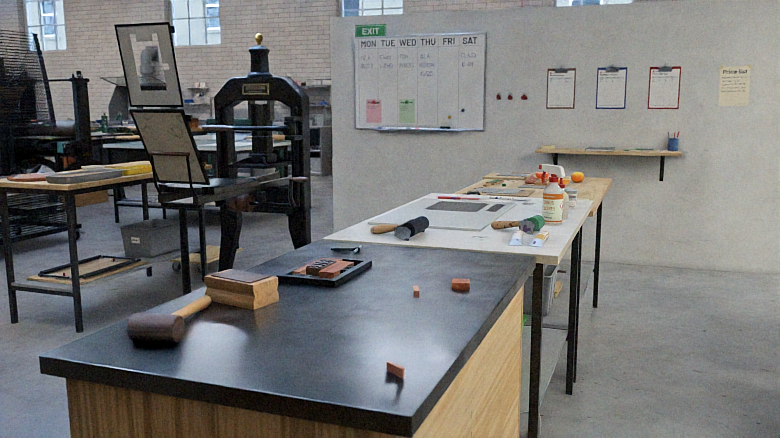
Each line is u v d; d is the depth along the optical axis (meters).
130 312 4.489
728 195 5.460
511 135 5.977
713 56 5.345
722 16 5.282
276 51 13.279
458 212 2.737
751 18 5.217
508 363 1.858
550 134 5.862
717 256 5.556
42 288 4.139
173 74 3.583
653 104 5.543
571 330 3.173
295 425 1.085
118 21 14.434
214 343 1.292
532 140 5.922
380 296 1.600
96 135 9.135
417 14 6.099
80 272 4.402
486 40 5.923
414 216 2.644
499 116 5.988
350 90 6.429
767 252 5.426
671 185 5.593
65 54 15.046
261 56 4.555
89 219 8.022
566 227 2.465
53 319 4.348
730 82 5.332
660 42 5.459
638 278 5.325
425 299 1.576
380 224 2.515
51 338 4.000
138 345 1.282
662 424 2.926
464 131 6.115
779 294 4.880
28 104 6.497
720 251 5.543
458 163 6.179
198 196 3.854
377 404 1.031
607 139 5.709
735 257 5.512
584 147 5.782
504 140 6.005
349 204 6.613
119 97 14.353
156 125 3.740
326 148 12.677
